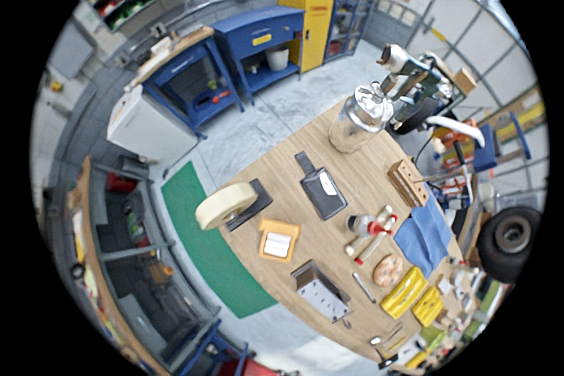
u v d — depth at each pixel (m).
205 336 0.406
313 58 1.456
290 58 1.508
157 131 0.794
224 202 0.158
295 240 0.258
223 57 1.087
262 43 0.862
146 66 0.478
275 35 0.857
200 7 0.547
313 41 1.201
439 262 0.186
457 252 0.182
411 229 0.242
